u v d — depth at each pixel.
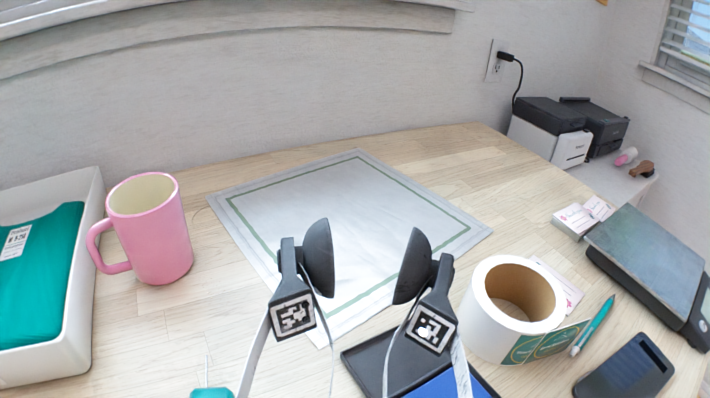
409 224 0.448
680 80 0.782
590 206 0.534
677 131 0.872
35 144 0.354
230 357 0.265
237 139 0.556
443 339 0.132
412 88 0.691
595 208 0.530
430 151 0.646
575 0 0.807
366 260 0.385
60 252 0.293
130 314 0.278
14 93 0.299
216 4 0.406
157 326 0.275
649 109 0.956
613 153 0.979
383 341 0.295
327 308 0.324
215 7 0.408
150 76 0.420
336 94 0.610
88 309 0.255
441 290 0.139
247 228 0.410
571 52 0.929
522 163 0.651
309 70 0.557
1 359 0.153
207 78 0.473
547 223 0.480
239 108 0.529
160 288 0.314
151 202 0.338
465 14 0.650
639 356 0.265
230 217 0.425
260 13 0.448
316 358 0.277
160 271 0.305
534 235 0.452
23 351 0.164
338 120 0.643
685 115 0.828
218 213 0.429
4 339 0.184
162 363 0.244
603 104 1.132
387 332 0.299
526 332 0.249
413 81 0.682
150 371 0.235
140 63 0.401
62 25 0.295
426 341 0.138
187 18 0.395
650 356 0.262
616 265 0.367
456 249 0.414
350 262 0.380
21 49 0.272
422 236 0.159
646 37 0.877
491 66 0.766
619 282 0.365
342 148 0.621
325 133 0.644
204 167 0.526
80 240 0.281
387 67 0.632
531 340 0.253
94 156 0.426
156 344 0.259
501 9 0.690
